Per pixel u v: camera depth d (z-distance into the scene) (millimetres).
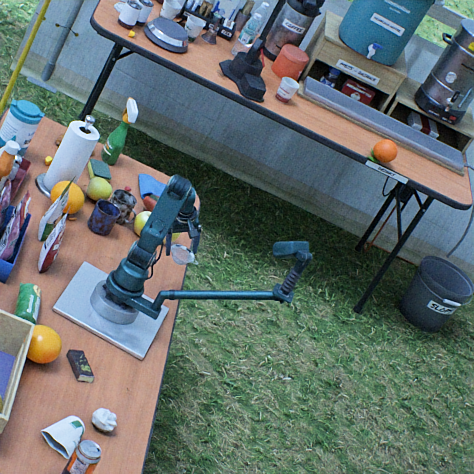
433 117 6048
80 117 6457
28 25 7034
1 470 3262
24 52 2512
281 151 6653
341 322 6057
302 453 5153
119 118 6647
